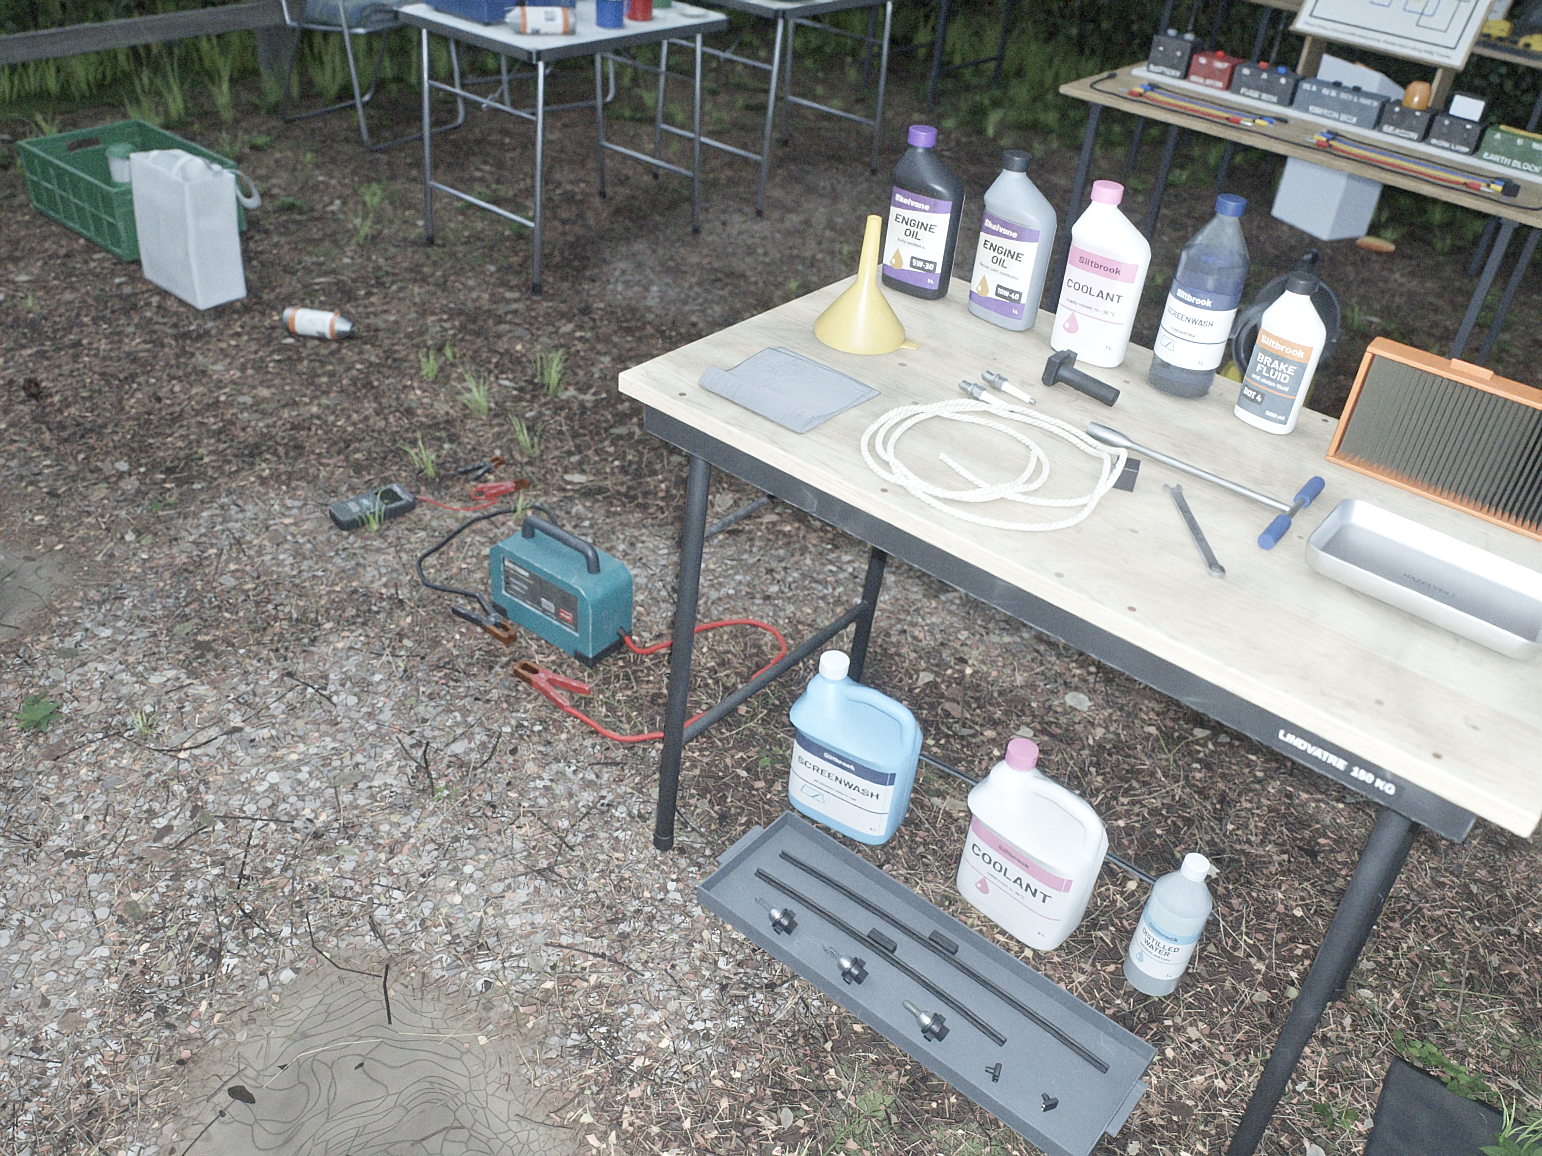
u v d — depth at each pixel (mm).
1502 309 3263
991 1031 1735
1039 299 1698
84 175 3582
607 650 2337
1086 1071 1708
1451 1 3012
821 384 1516
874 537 1359
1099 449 1448
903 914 1907
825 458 1384
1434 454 1409
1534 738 1089
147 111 4624
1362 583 1232
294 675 2233
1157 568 1261
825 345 1623
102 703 2133
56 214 3824
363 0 4431
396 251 3851
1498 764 1057
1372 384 1415
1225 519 1351
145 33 4487
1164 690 1198
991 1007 1782
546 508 2729
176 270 3402
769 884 1934
